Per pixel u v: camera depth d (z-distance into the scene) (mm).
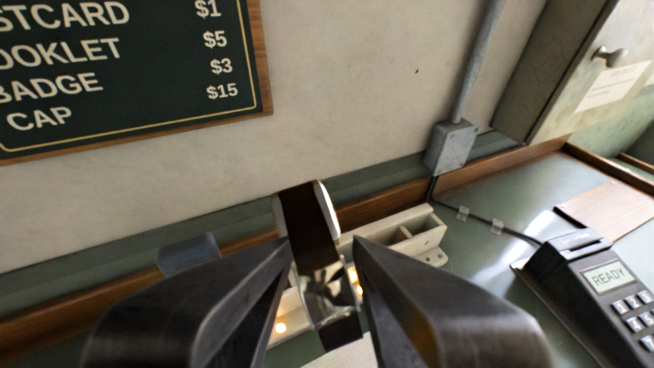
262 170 350
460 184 579
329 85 316
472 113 467
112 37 199
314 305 95
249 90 266
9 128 206
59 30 186
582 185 580
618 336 315
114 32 198
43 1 175
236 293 61
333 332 102
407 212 415
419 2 301
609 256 369
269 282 86
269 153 339
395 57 331
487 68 414
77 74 204
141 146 269
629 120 826
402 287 63
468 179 577
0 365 320
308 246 104
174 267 228
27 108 204
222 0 214
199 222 353
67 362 323
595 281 345
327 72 305
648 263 435
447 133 410
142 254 350
